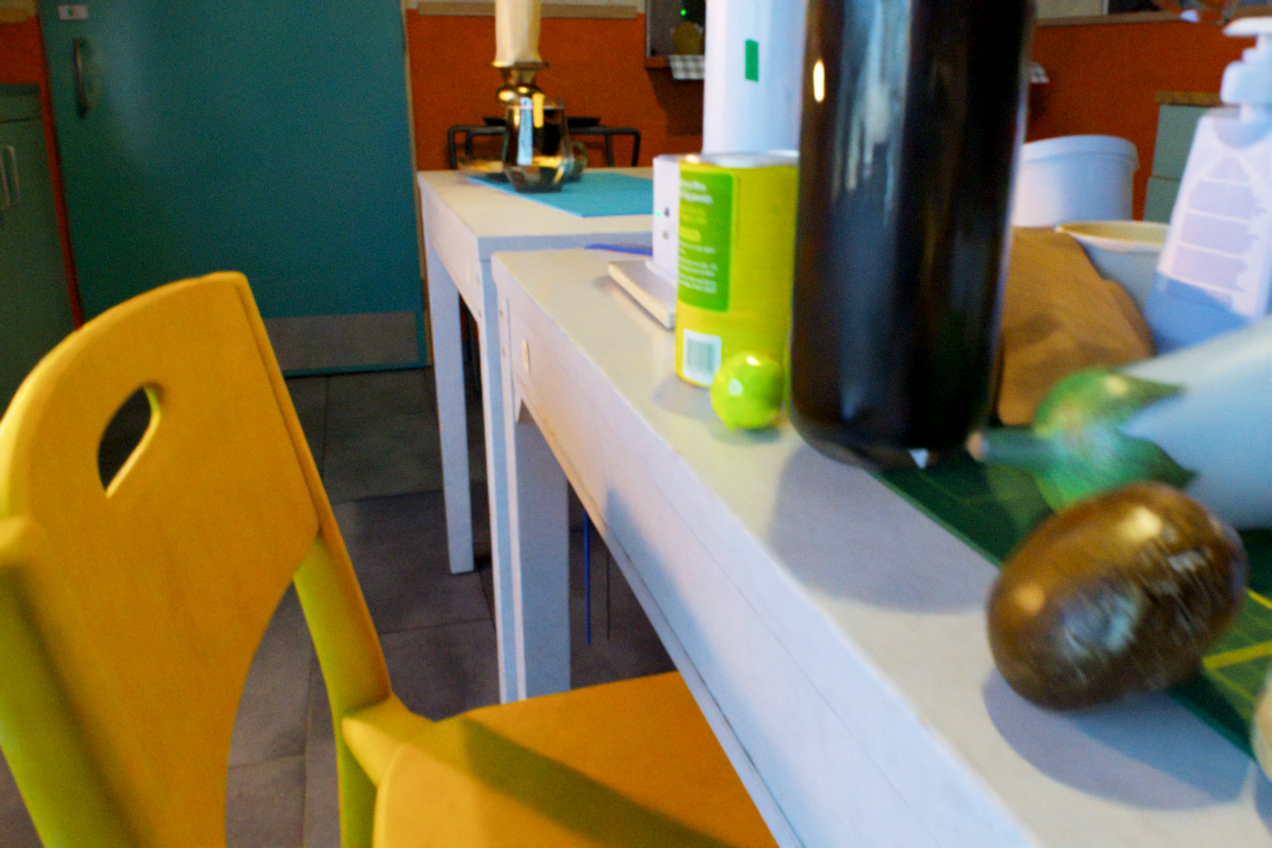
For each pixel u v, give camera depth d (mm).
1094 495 219
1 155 2210
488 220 1017
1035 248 457
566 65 3080
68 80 2656
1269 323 279
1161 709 211
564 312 594
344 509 2133
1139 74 3033
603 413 468
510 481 861
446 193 1283
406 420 2709
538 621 885
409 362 3188
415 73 2964
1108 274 479
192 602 447
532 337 687
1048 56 3440
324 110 2877
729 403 373
